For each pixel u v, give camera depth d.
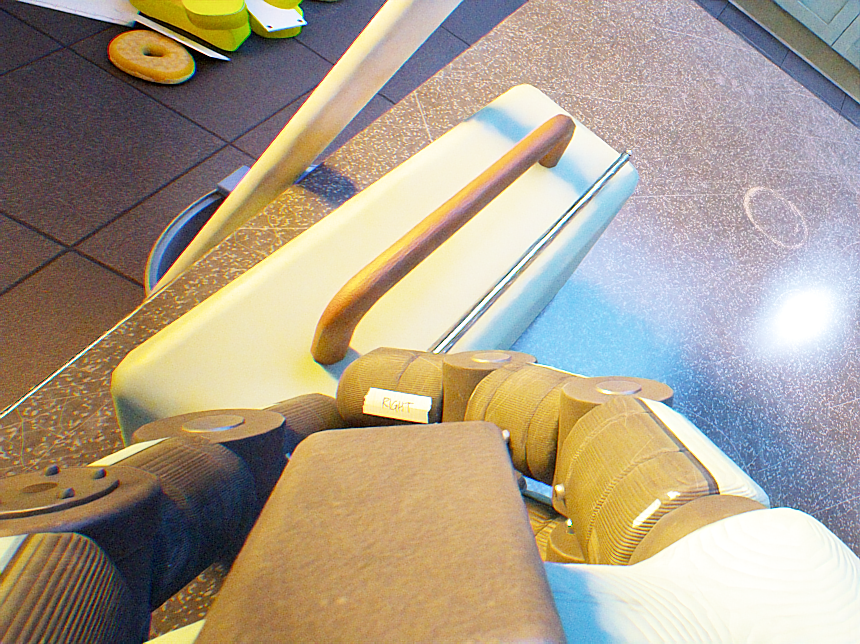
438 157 0.316
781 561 0.063
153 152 1.189
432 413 0.150
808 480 0.508
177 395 0.216
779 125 0.740
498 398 0.142
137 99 1.220
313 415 0.156
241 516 0.128
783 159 0.710
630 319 0.494
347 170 0.432
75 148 1.126
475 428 0.052
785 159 0.712
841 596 0.061
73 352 0.989
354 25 1.570
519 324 0.323
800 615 0.058
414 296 0.275
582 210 0.347
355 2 1.606
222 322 0.233
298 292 0.251
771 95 0.763
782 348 0.565
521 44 0.581
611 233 0.527
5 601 0.074
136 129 1.193
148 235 1.119
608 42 0.649
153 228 1.128
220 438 0.131
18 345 0.960
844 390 0.580
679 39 0.719
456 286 0.287
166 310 0.339
